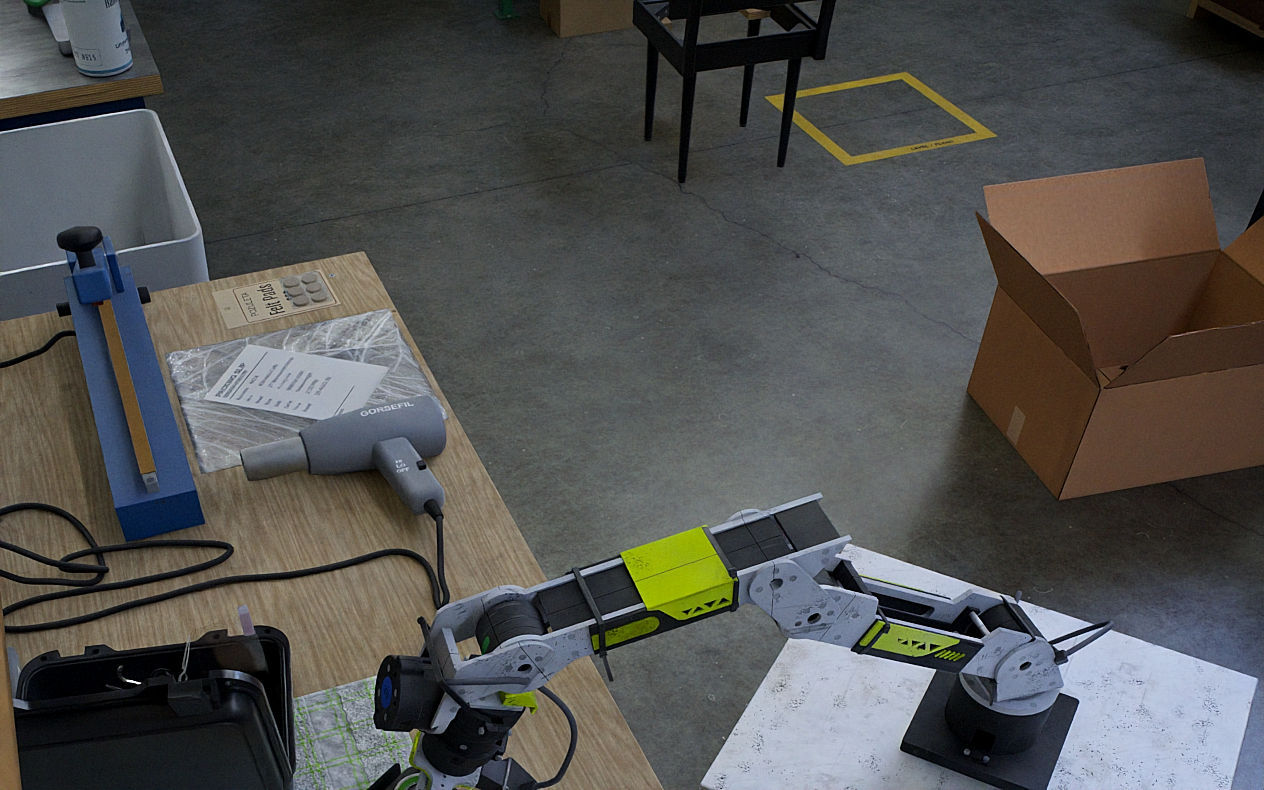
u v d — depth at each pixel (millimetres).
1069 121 4253
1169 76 4486
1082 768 1236
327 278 1884
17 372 1732
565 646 971
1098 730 1269
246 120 4389
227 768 1031
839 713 1291
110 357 1647
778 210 3875
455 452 1590
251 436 1621
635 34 4837
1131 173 3034
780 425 3133
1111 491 2934
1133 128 4209
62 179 2456
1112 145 4127
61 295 2071
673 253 3712
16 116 2406
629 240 3769
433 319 3496
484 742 1042
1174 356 2576
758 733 1275
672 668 2581
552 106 4415
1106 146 4123
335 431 1506
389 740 1265
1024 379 2955
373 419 1514
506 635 959
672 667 2583
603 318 3481
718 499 2944
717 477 2999
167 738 969
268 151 4222
